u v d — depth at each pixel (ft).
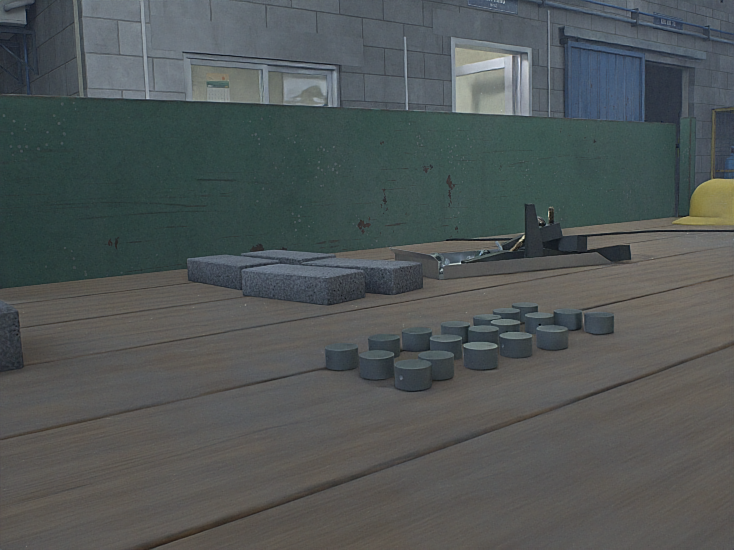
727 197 7.029
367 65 17.208
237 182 4.991
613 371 1.991
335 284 3.219
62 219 4.292
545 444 1.469
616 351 2.212
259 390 1.921
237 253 5.039
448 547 1.071
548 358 2.157
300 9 15.935
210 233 4.899
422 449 1.468
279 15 15.624
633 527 1.109
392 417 1.670
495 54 22.936
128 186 4.523
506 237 6.414
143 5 13.726
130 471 1.395
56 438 1.590
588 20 22.333
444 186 6.211
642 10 24.123
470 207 6.430
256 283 3.487
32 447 1.537
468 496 1.242
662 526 1.107
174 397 1.879
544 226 4.464
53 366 2.245
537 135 6.913
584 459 1.384
